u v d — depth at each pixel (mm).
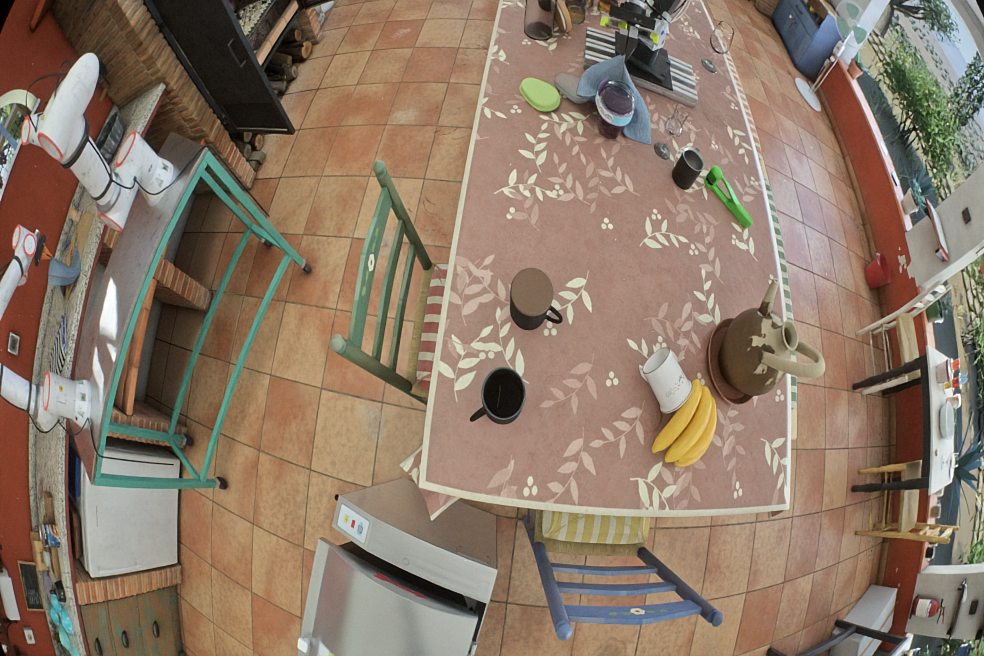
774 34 2330
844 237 1736
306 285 1616
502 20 1026
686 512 683
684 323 788
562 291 804
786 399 735
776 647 1156
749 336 611
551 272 814
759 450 714
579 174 876
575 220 845
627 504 692
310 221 1698
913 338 1096
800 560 1270
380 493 977
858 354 1530
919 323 1138
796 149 1897
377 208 745
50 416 410
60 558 391
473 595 703
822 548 1269
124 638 649
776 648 1155
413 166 1761
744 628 1214
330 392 1501
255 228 1470
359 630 612
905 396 1256
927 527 672
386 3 2163
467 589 706
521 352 773
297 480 1409
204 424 1450
